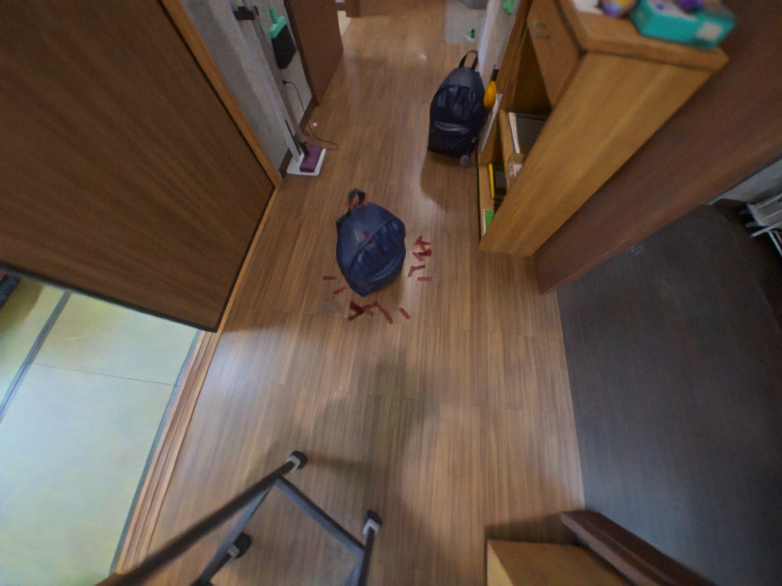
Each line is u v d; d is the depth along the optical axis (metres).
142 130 0.602
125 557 0.679
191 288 0.819
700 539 0.720
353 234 0.702
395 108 1.528
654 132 0.560
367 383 0.894
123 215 0.587
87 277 0.527
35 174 0.418
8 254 0.397
